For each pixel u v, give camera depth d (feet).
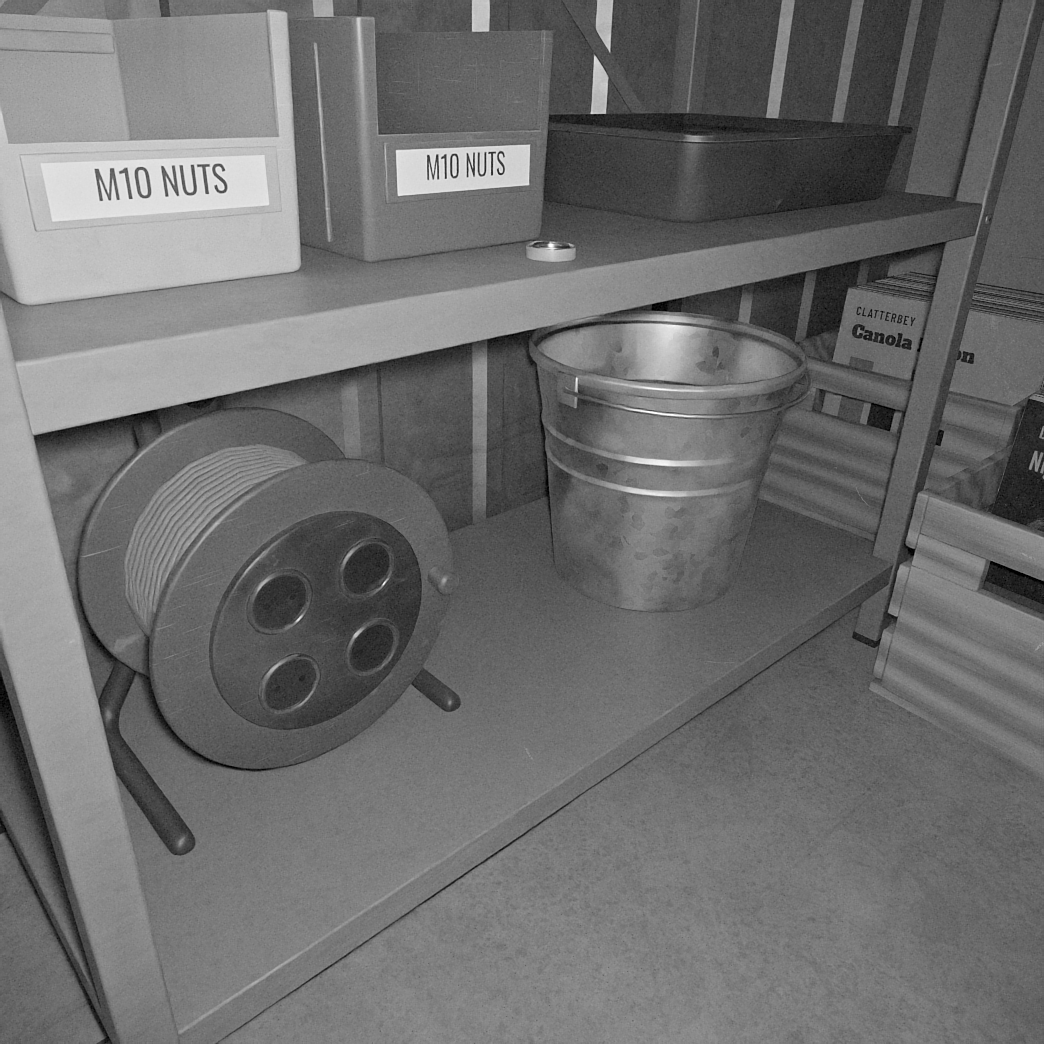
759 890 2.482
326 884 1.985
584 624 2.951
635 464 2.723
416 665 2.327
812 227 2.244
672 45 3.583
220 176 1.424
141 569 2.048
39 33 1.803
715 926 2.372
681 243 1.976
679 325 3.336
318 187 1.710
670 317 3.352
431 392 3.369
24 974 2.195
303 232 1.799
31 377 1.097
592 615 3.002
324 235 1.748
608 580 3.003
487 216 1.829
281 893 1.961
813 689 3.308
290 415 2.297
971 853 2.622
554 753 2.388
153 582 1.999
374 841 2.099
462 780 2.287
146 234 1.387
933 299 2.985
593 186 2.395
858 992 2.212
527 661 2.757
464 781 2.284
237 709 1.949
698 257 1.910
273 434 2.279
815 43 4.211
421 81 2.096
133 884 1.469
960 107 4.956
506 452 3.764
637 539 2.873
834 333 4.800
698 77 3.449
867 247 2.390
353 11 2.607
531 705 2.566
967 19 4.806
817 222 2.326
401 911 2.017
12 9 1.988
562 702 2.582
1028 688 2.840
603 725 2.496
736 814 2.735
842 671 3.414
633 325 3.347
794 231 2.177
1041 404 3.061
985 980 2.251
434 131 2.111
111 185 1.321
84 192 1.300
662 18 3.495
